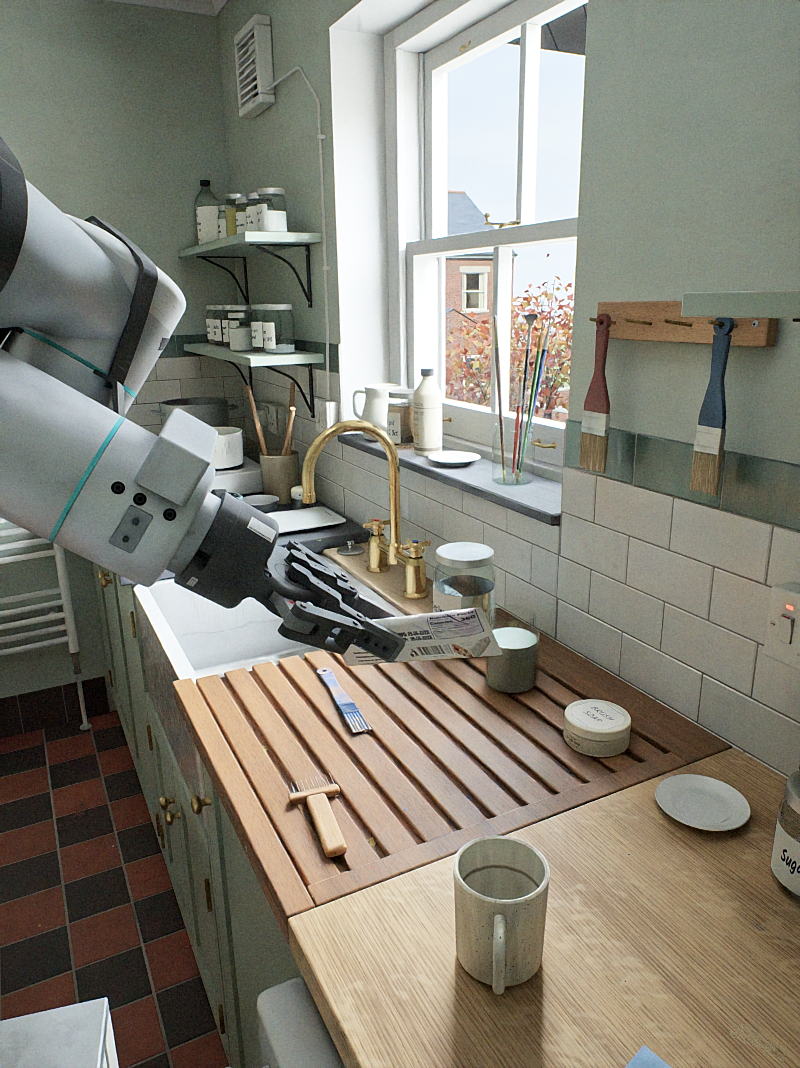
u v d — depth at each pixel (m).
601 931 0.704
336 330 1.962
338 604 0.565
